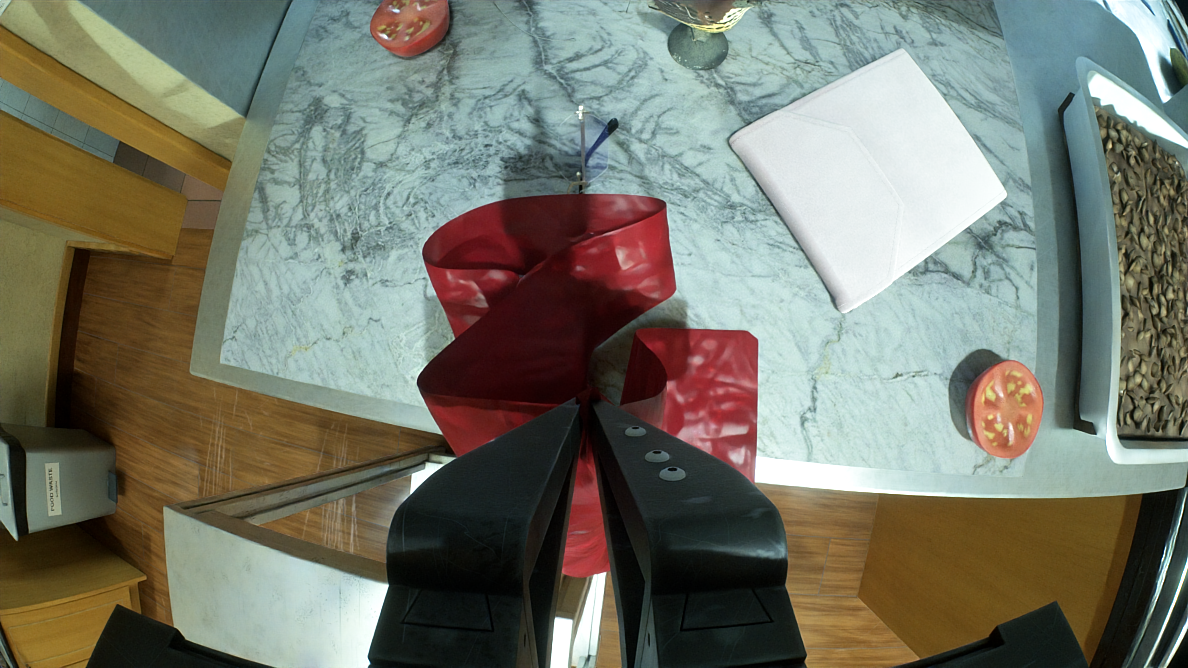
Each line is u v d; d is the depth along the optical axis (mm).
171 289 1517
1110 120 283
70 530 1416
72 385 1555
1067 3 335
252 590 451
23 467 997
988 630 626
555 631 417
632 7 376
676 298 348
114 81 322
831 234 325
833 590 1200
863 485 322
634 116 365
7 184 764
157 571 1419
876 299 333
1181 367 256
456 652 59
